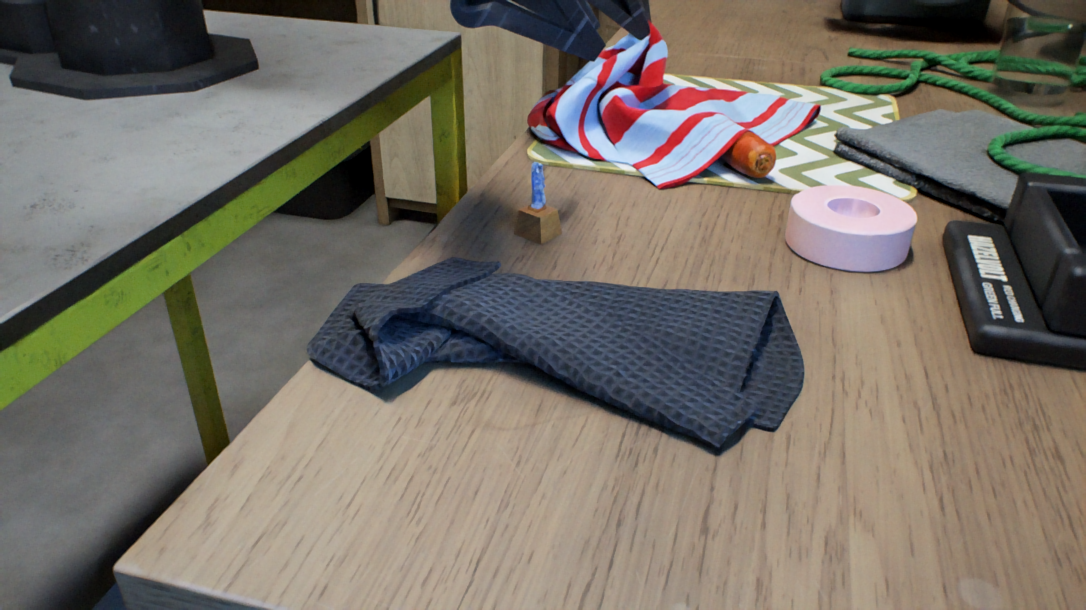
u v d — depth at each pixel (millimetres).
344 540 296
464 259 444
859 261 469
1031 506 316
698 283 460
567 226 520
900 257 476
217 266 2382
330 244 2512
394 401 365
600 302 405
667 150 592
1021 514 313
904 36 964
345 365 378
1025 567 291
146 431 1758
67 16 727
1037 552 297
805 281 463
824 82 779
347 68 812
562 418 356
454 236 506
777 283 461
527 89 2264
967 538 302
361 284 450
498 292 406
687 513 310
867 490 322
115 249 481
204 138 638
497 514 308
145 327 2103
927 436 350
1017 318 401
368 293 441
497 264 427
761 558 292
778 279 465
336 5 2828
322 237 2551
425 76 872
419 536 298
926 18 1000
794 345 401
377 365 377
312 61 832
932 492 322
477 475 325
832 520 308
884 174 589
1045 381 385
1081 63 860
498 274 426
